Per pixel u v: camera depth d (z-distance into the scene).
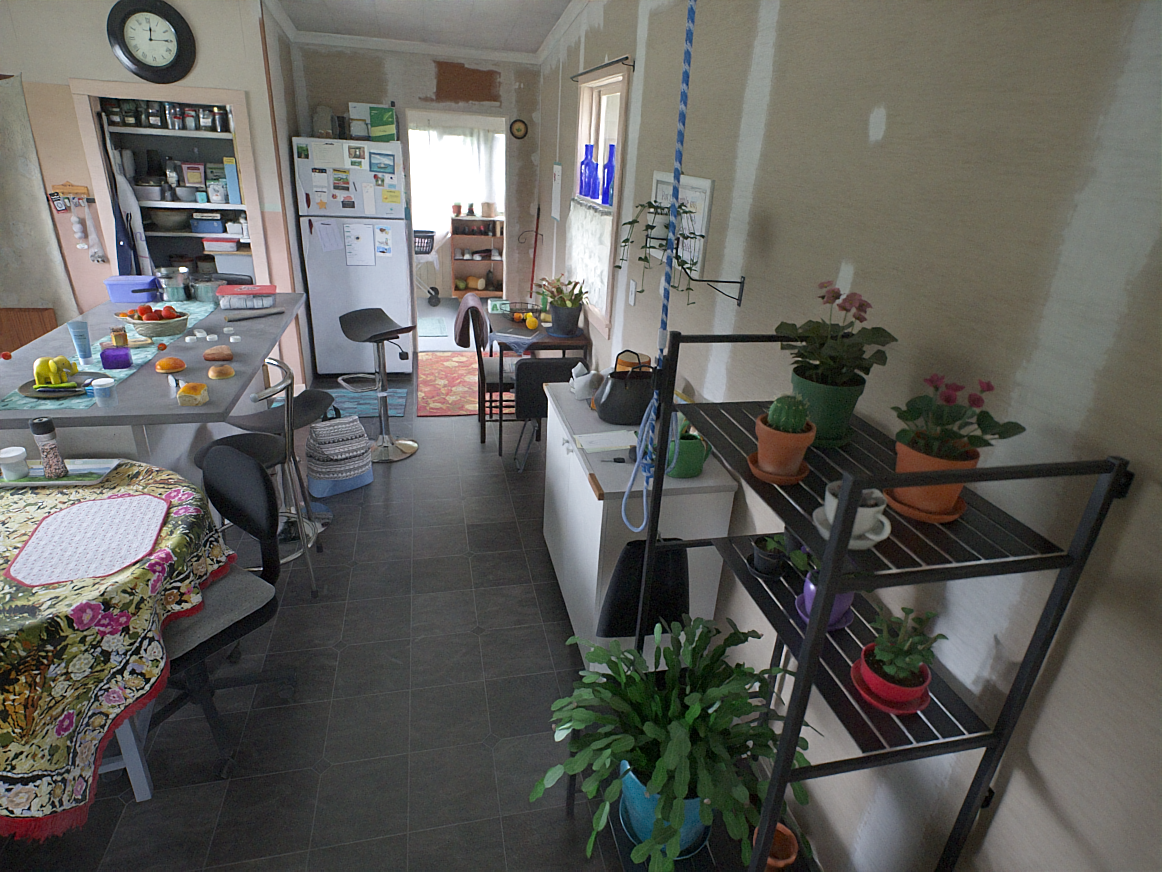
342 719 2.201
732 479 2.126
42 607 1.522
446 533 3.261
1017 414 1.113
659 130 2.711
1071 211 1.007
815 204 1.659
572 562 2.512
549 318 4.322
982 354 1.178
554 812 1.941
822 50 1.606
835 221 1.582
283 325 3.239
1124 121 0.926
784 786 1.036
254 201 4.218
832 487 0.979
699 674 1.494
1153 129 0.890
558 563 2.797
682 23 2.437
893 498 1.099
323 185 4.581
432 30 4.594
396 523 3.317
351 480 3.568
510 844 1.846
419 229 7.491
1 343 4.103
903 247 1.362
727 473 2.164
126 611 1.593
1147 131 0.898
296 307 3.579
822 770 1.048
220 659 2.261
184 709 2.200
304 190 4.567
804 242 1.714
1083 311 0.995
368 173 4.617
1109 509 0.968
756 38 1.914
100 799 1.895
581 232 3.986
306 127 5.011
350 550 3.082
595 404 2.490
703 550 2.198
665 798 1.246
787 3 1.749
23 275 4.094
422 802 1.946
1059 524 1.046
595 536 2.139
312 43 4.809
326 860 1.776
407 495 3.578
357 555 3.049
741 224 2.047
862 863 1.575
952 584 1.267
